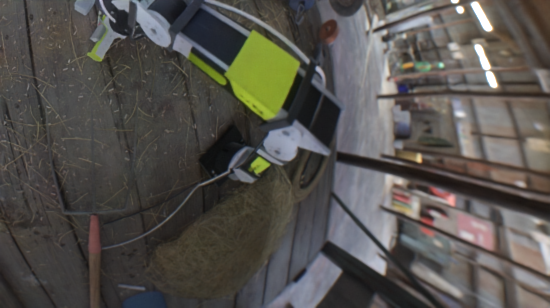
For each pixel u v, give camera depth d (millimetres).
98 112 407
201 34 192
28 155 365
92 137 359
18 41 475
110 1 362
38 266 186
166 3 228
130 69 443
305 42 420
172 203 289
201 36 191
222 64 158
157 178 329
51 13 504
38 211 297
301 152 244
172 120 388
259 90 122
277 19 468
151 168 342
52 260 205
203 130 369
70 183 336
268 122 112
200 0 213
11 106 412
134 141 358
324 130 50
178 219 259
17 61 453
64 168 353
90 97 422
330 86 315
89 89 429
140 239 240
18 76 441
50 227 273
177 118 389
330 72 341
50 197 317
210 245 126
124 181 334
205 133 365
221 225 162
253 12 481
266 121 123
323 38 375
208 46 179
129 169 347
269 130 109
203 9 213
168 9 222
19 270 166
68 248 234
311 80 87
